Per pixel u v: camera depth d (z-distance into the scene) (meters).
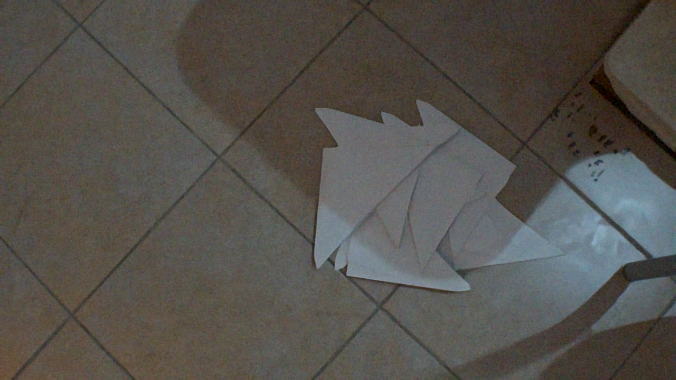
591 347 0.983
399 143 1.018
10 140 1.058
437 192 1.008
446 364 0.985
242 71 1.066
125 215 1.033
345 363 0.989
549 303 0.995
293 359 0.992
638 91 0.947
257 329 1.000
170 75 1.068
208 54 1.072
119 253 1.024
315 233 1.021
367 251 1.003
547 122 1.040
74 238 1.029
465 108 1.047
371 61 1.063
